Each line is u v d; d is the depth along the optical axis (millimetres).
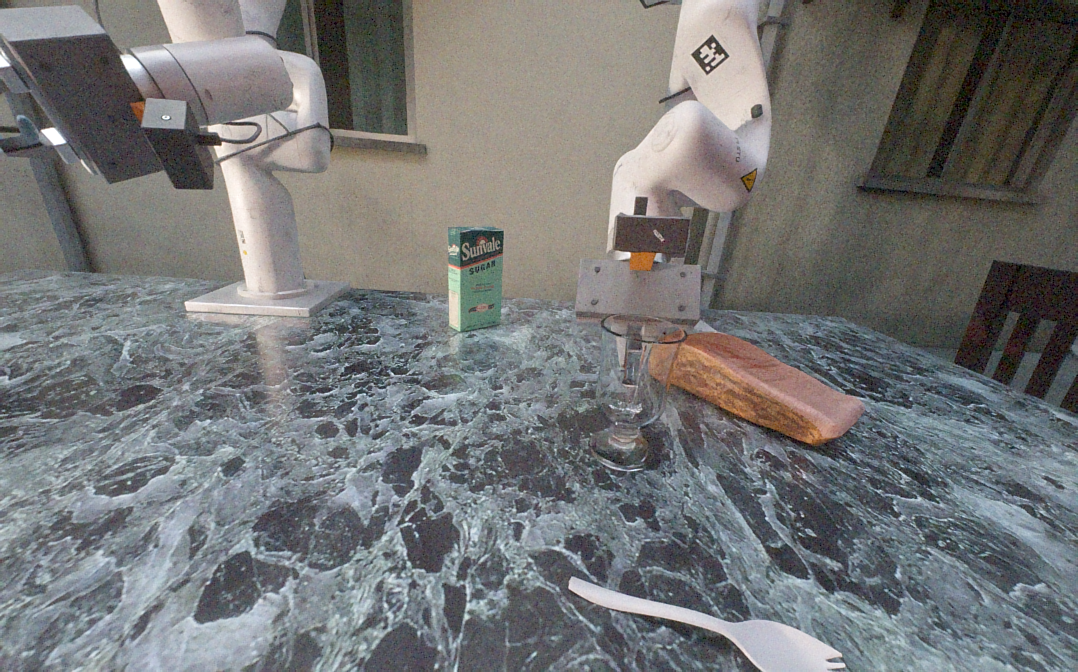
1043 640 271
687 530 334
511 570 286
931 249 3111
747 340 804
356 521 315
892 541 342
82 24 348
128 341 570
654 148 418
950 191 2897
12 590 245
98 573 260
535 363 617
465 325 711
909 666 248
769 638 253
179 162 385
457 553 296
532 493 359
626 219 367
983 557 334
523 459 402
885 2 2458
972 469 452
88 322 619
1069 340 723
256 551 283
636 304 438
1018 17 2788
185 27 440
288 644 231
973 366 854
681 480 392
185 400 447
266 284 740
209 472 350
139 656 219
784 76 2564
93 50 352
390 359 587
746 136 465
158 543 283
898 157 3077
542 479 377
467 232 654
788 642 251
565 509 345
